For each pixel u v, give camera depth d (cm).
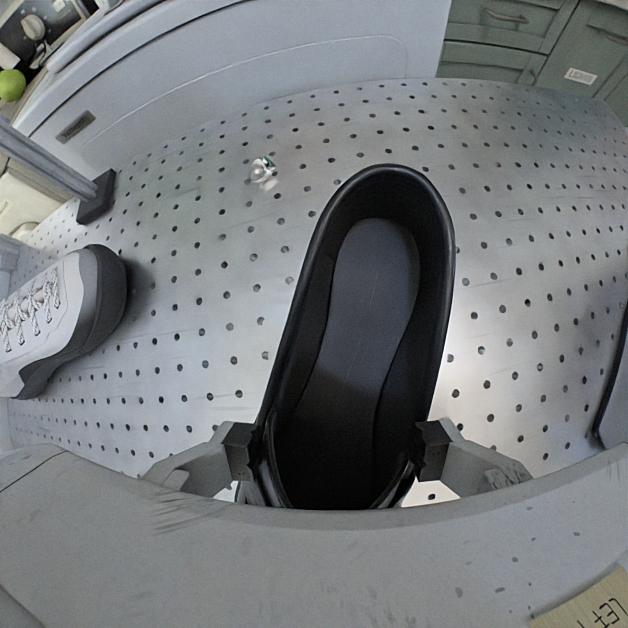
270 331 18.4
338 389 15.1
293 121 21.5
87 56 15.3
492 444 14.7
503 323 15.9
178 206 21.7
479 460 6.0
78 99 20.1
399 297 14.1
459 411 15.5
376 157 19.5
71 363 21.4
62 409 20.8
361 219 15.2
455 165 18.4
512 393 15.0
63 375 21.4
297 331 11.1
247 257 19.6
